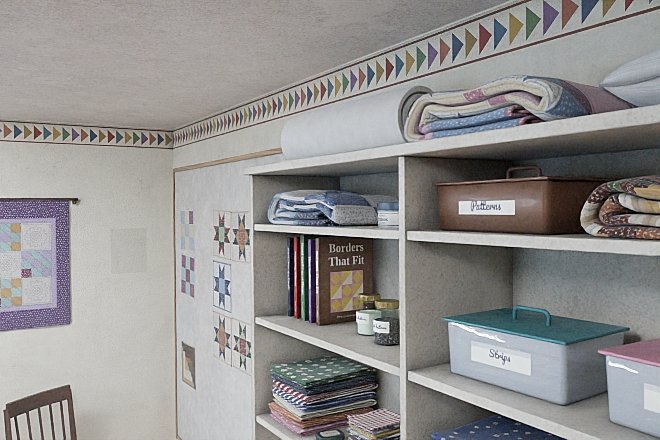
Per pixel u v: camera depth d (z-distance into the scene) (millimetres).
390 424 1576
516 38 1457
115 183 3592
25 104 2858
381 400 1903
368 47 1893
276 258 1965
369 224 1642
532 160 1392
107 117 3281
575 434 929
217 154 3132
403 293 1275
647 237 862
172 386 3783
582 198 1062
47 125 3393
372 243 1869
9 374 3299
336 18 1601
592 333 1088
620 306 1212
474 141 1074
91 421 3527
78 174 3482
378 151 1319
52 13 1541
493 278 1412
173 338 3784
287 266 1987
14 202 3297
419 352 1292
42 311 3372
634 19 1203
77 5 1482
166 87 2487
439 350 1323
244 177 2780
